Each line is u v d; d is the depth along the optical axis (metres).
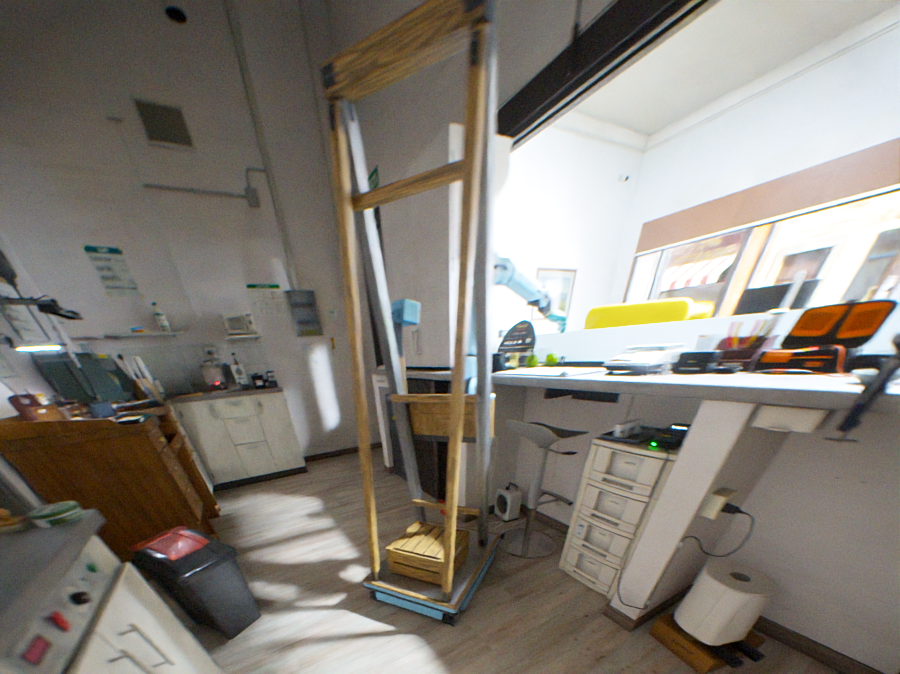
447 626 1.518
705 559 1.438
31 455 1.467
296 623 1.599
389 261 2.163
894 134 2.722
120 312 2.661
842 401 0.685
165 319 2.746
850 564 1.086
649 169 4.120
